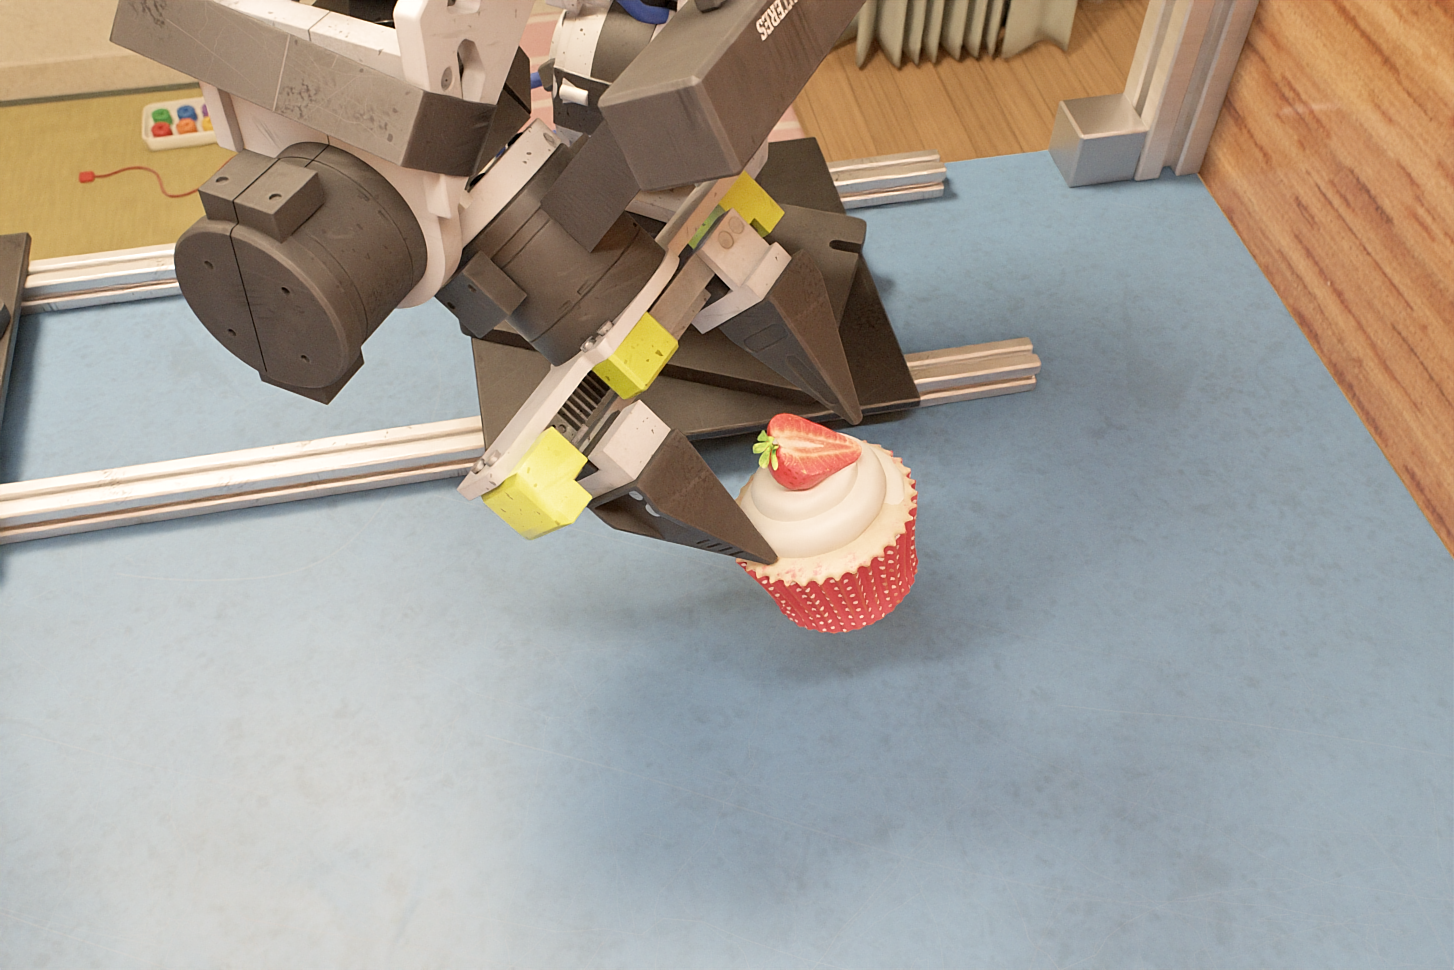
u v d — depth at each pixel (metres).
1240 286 0.733
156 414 0.670
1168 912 0.516
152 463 0.624
